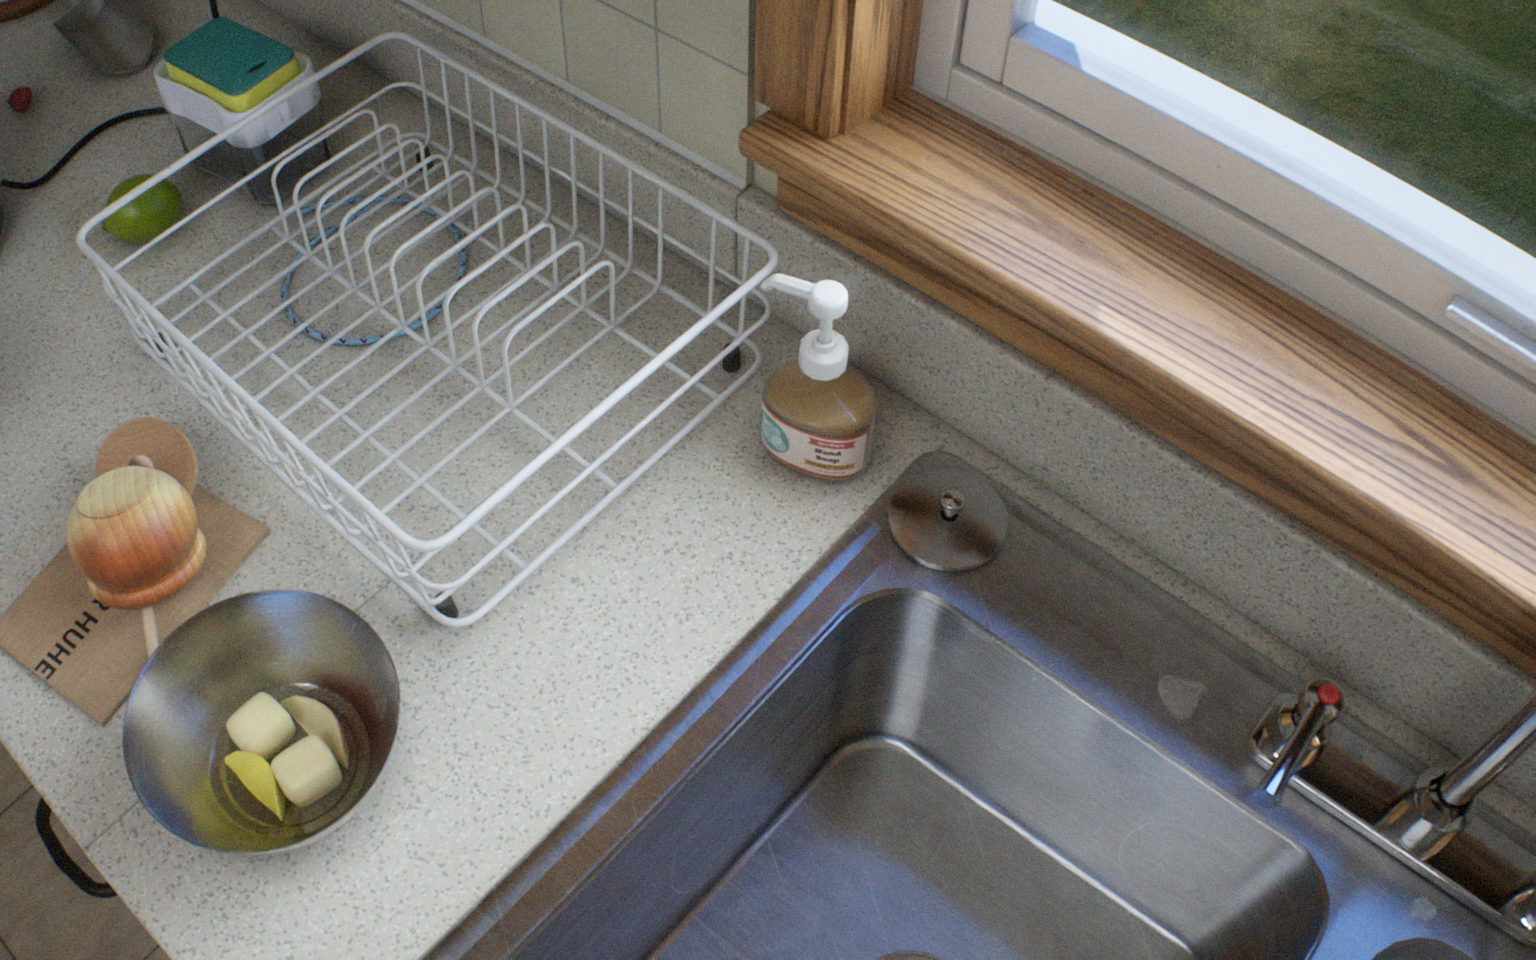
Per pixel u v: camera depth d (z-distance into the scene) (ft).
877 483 2.957
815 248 2.973
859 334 3.068
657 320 3.247
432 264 2.904
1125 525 2.842
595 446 3.003
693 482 2.947
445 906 2.333
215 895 2.315
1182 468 2.604
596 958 2.626
